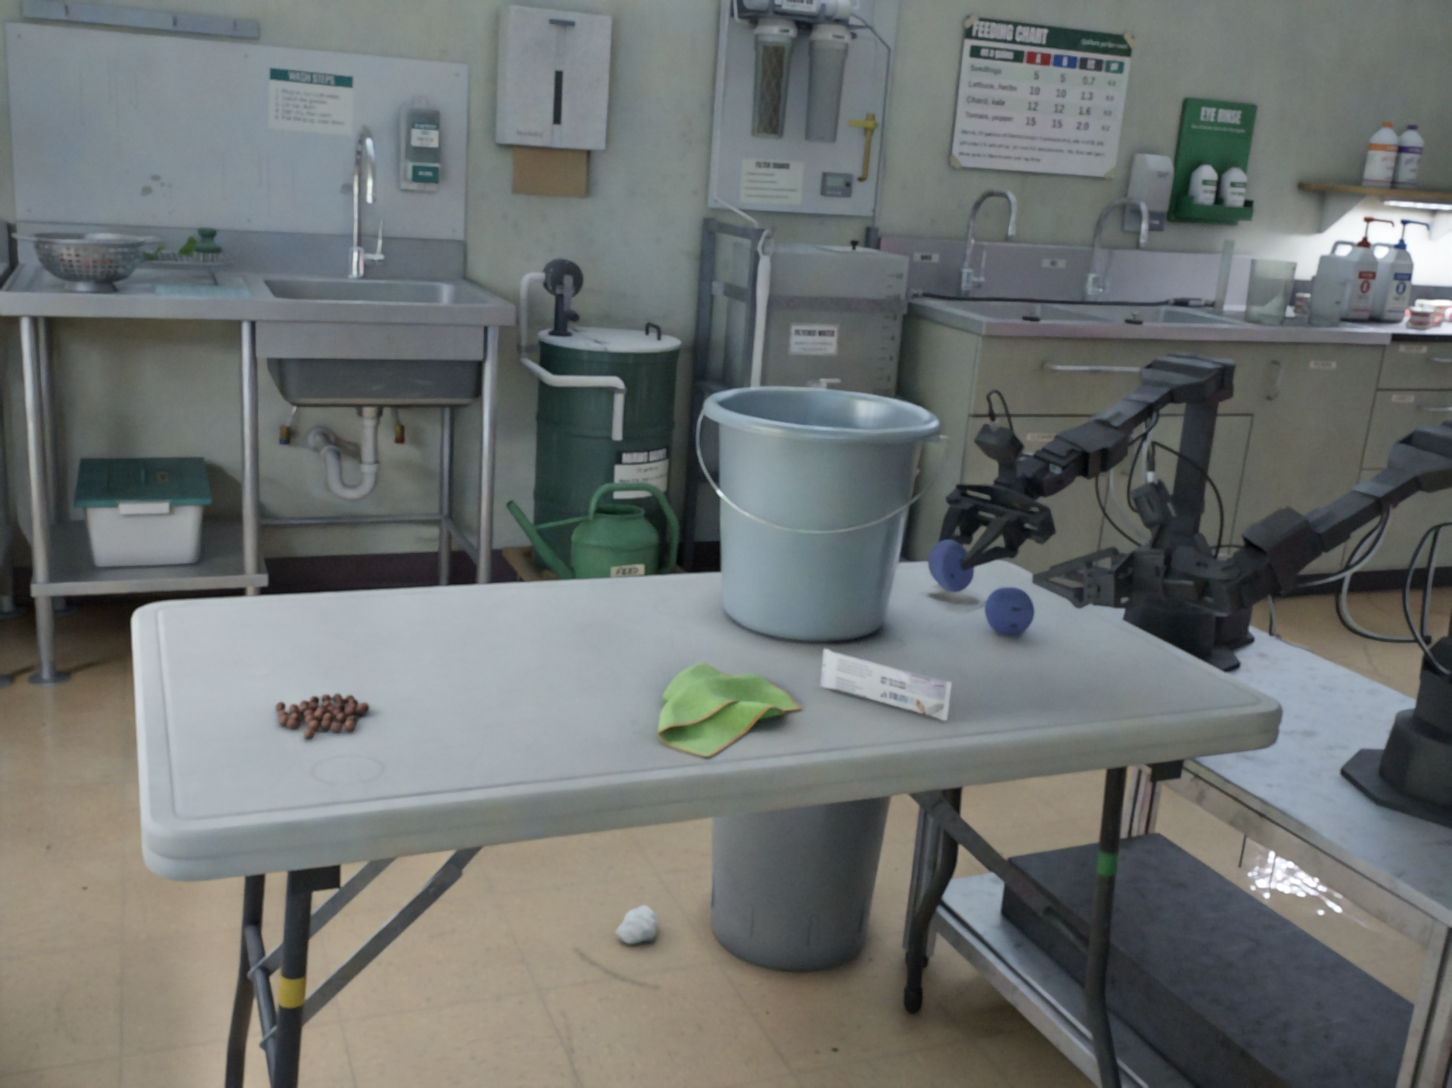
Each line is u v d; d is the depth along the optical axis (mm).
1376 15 4868
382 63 3725
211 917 2376
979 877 2392
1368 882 1509
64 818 2665
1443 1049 1435
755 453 1642
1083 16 4453
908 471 1676
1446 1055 1440
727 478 1697
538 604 1769
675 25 3987
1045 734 1480
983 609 1881
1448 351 4550
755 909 2324
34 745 2954
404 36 3731
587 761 1336
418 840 1227
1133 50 4553
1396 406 4532
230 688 1442
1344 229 5074
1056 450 1809
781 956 2335
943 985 2337
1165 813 3032
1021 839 2866
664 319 4216
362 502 4032
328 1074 2008
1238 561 1528
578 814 1283
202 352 3762
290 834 1180
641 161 4058
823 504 1631
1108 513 4221
